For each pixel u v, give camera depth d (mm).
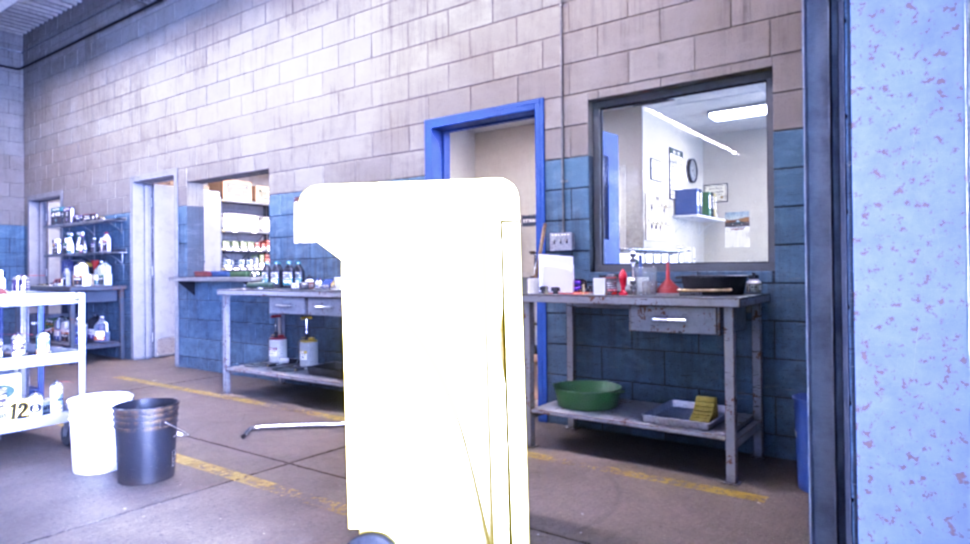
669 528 2533
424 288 2012
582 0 4145
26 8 8634
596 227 4160
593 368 4096
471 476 2018
